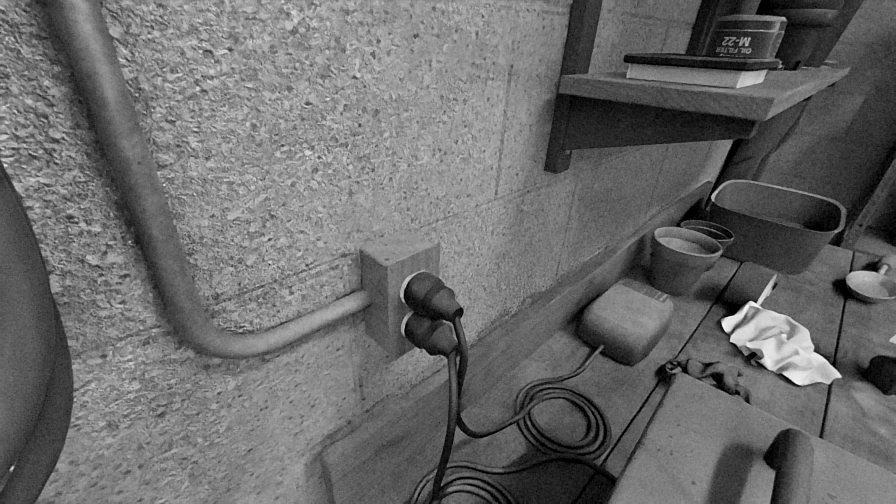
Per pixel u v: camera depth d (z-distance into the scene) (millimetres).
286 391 340
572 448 480
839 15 679
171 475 292
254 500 364
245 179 248
